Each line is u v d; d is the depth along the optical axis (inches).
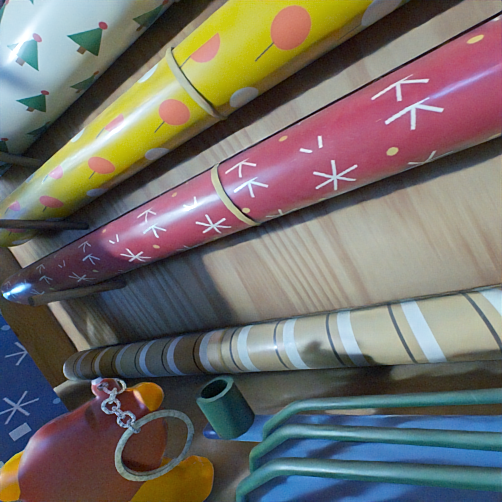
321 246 7.39
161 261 9.98
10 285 10.69
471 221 5.88
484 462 2.70
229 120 7.29
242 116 7.12
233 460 5.01
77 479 3.59
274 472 2.65
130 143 6.75
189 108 5.94
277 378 7.27
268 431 3.79
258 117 6.96
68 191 8.32
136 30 6.71
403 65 4.61
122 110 6.21
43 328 13.81
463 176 5.69
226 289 9.18
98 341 13.48
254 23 4.63
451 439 2.29
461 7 4.92
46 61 6.81
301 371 7.22
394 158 4.51
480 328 4.82
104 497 3.70
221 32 4.84
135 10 6.13
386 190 6.34
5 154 9.46
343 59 5.86
